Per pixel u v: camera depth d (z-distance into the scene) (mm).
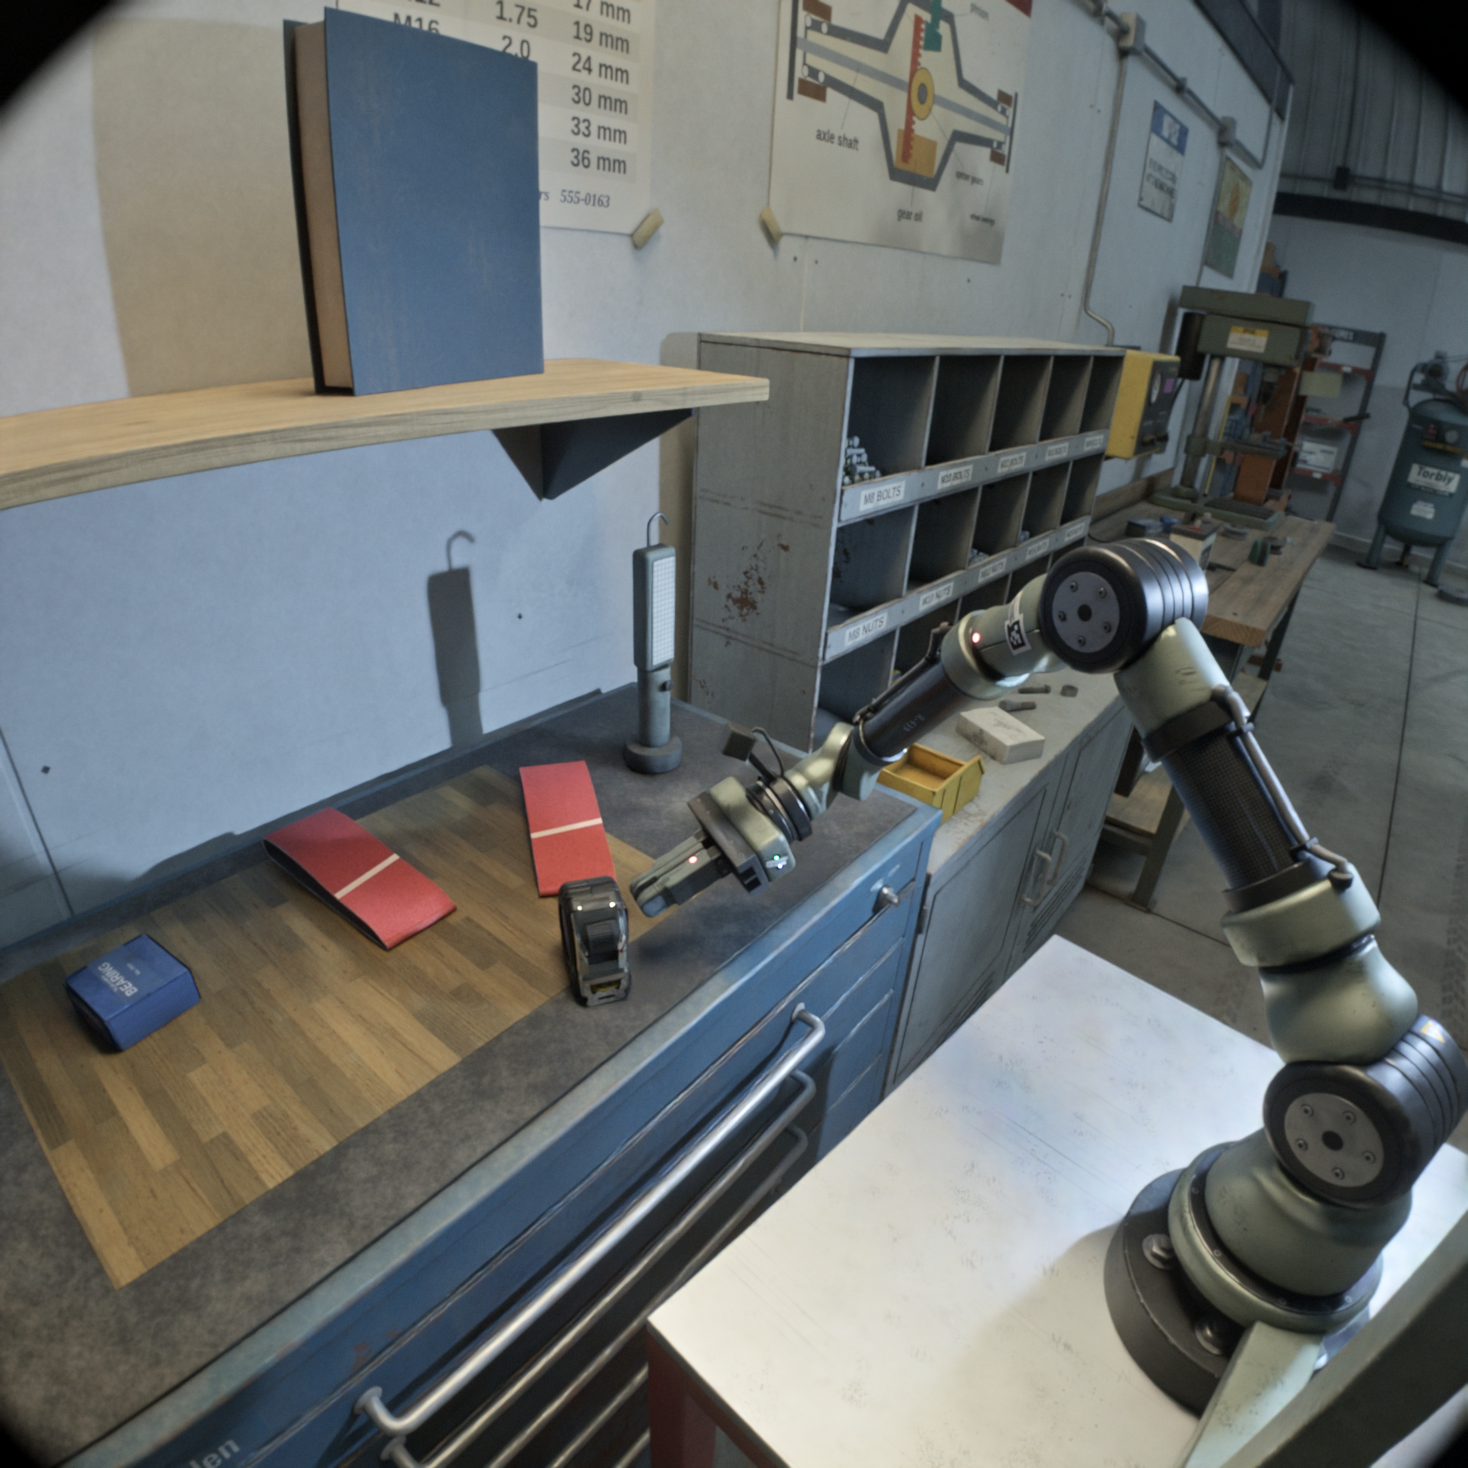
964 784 1350
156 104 618
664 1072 699
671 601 962
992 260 1802
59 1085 589
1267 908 425
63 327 638
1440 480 5697
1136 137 2201
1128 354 2041
